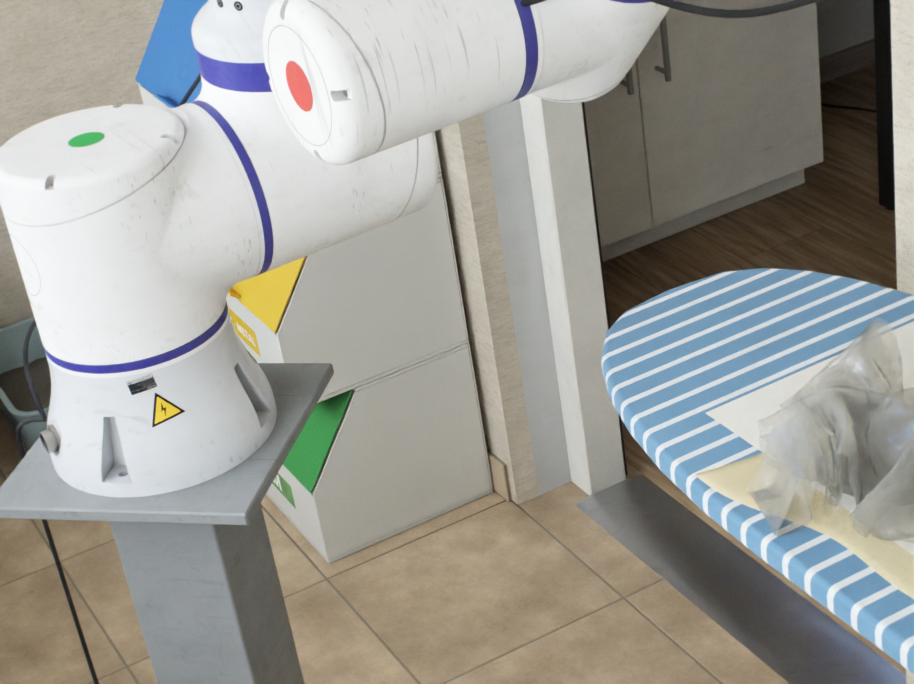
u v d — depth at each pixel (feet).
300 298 8.439
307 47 3.144
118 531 5.194
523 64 3.298
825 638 8.074
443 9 3.194
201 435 4.871
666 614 8.410
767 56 11.310
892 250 11.179
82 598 9.194
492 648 8.375
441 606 8.706
